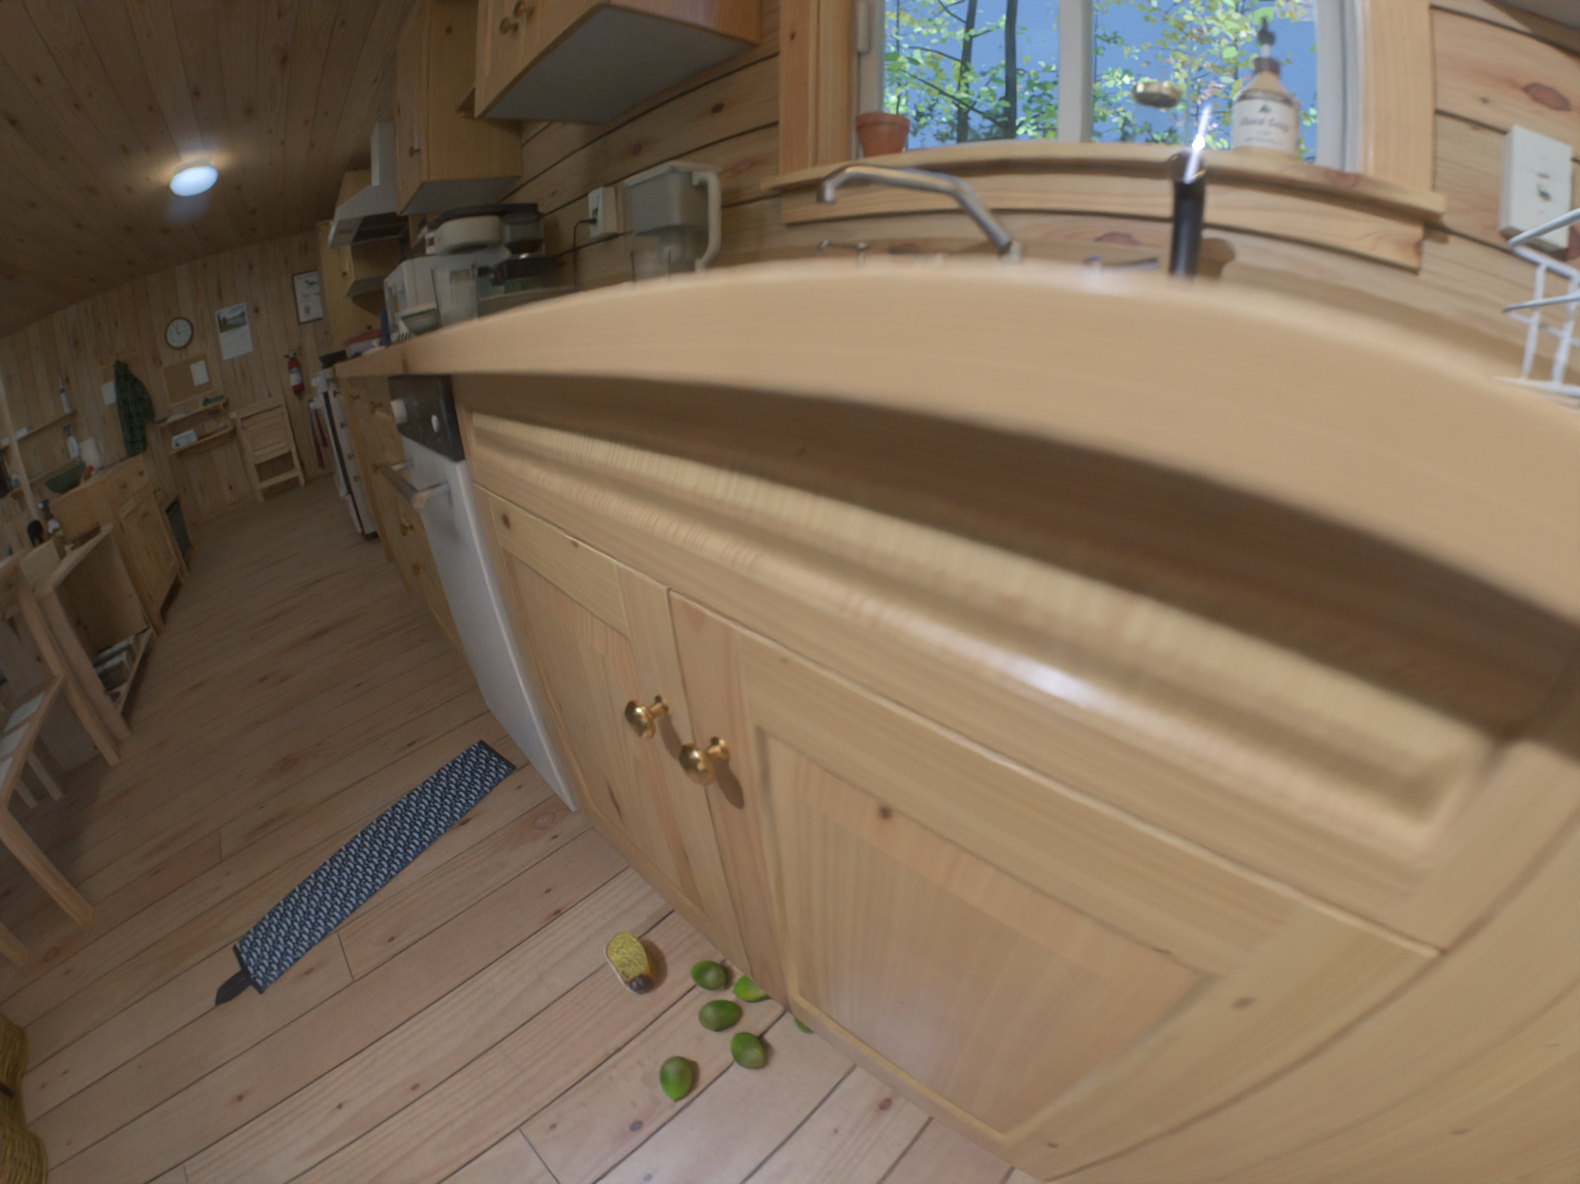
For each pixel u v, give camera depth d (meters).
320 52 0.863
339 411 1.981
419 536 1.137
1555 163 0.162
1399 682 0.126
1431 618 0.109
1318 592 0.131
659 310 0.203
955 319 0.133
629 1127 0.561
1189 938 0.205
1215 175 0.436
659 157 0.932
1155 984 0.234
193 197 1.299
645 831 0.671
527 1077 0.595
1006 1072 0.362
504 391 0.437
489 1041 0.630
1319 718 0.143
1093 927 0.250
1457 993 0.118
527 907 0.853
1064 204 0.559
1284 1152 0.201
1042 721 0.216
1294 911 0.166
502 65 0.650
